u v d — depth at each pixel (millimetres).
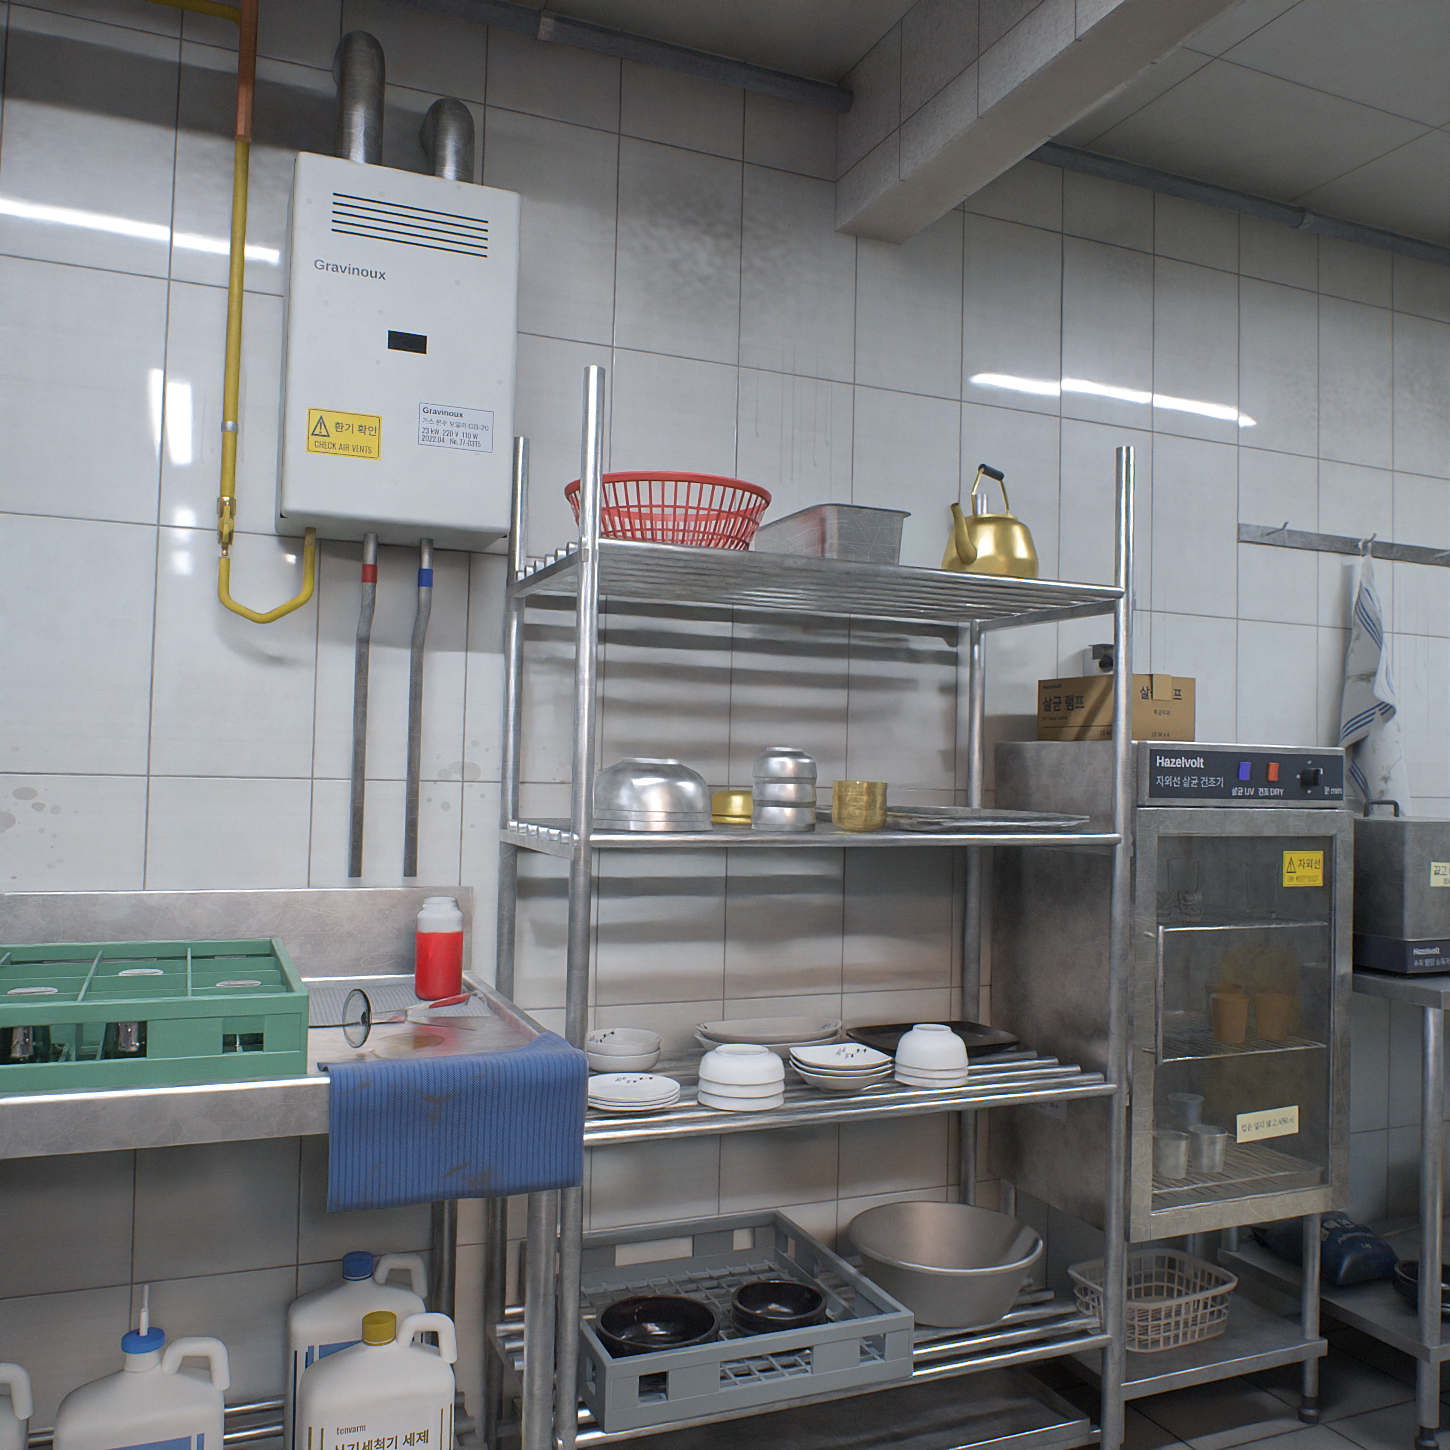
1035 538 2703
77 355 1999
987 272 2671
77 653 1991
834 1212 2483
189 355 2064
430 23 2228
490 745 2242
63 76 1999
